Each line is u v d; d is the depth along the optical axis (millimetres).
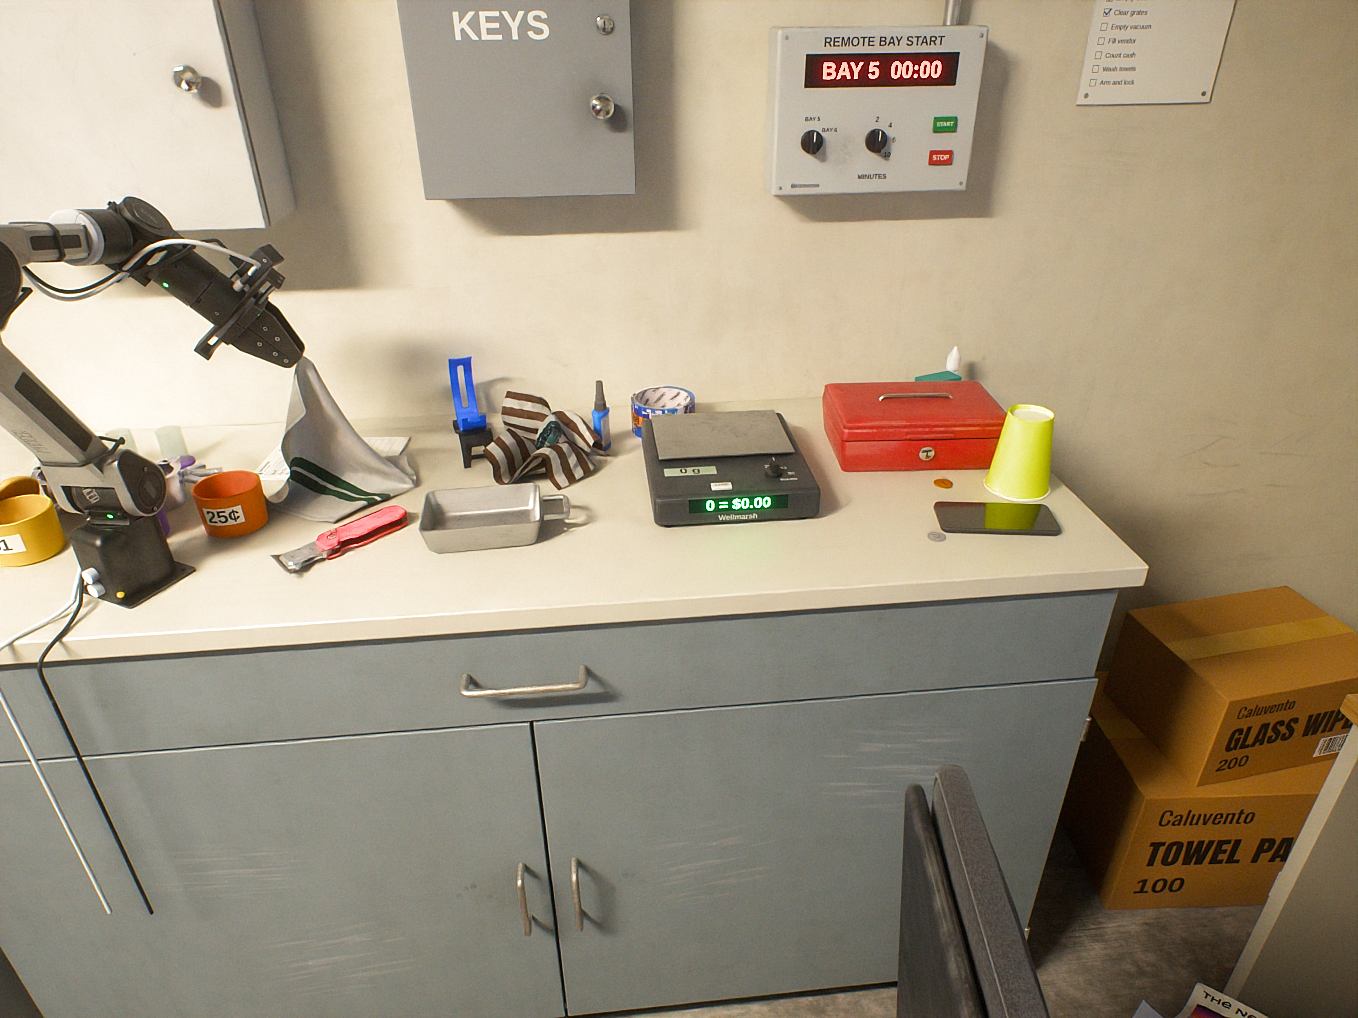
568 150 1234
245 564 1096
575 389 1506
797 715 1153
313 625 992
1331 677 1503
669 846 1250
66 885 1165
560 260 1398
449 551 1111
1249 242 1503
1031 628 1122
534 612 1015
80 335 1377
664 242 1401
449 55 1163
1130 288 1521
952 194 1411
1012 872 1359
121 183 1142
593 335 1463
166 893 1191
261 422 1476
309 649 1023
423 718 1090
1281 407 1671
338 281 1378
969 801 765
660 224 1387
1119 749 1635
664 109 1306
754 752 1178
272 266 1120
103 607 1018
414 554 1113
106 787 1091
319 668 1037
